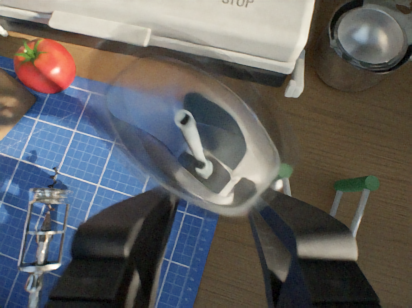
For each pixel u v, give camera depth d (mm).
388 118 237
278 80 223
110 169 234
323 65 217
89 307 57
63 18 197
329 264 67
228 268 215
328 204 223
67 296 59
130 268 72
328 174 228
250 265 215
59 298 59
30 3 197
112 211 84
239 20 169
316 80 247
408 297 204
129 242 70
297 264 68
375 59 213
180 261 215
